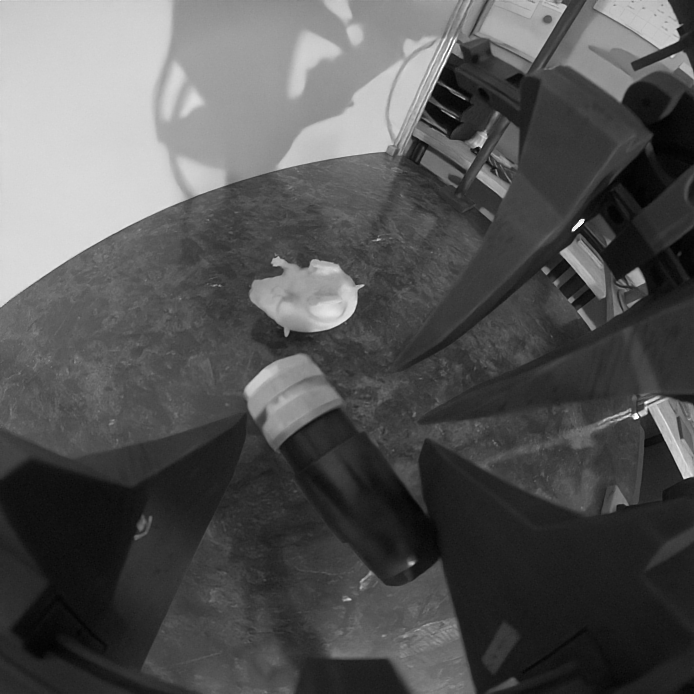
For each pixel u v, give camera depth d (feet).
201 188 0.936
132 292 0.693
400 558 0.205
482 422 0.799
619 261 0.170
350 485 0.234
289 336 0.767
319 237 0.985
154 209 0.839
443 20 0.782
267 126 0.902
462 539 0.194
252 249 0.880
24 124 0.282
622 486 0.837
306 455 0.253
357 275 0.940
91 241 0.703
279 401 0.267
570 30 1.150
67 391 0.509
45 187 0.440
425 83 1.155
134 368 0.602
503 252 0.180
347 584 0.500
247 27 0.484
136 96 0.464
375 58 0.863
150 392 0.590
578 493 0.760
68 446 0.453
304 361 0.302
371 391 0.754
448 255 1.152
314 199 1.097
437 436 0.739
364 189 1.240
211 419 0.610
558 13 1.090
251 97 0.737
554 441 0.843
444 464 0.250
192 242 0.834
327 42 0.681
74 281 0.643
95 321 0.617
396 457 0.684
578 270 1.659
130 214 0.768
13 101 0.227
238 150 0.912
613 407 1.067
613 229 0.195
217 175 0.943
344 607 0.468
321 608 0.457
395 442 0.702
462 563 0.183
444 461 0.251
